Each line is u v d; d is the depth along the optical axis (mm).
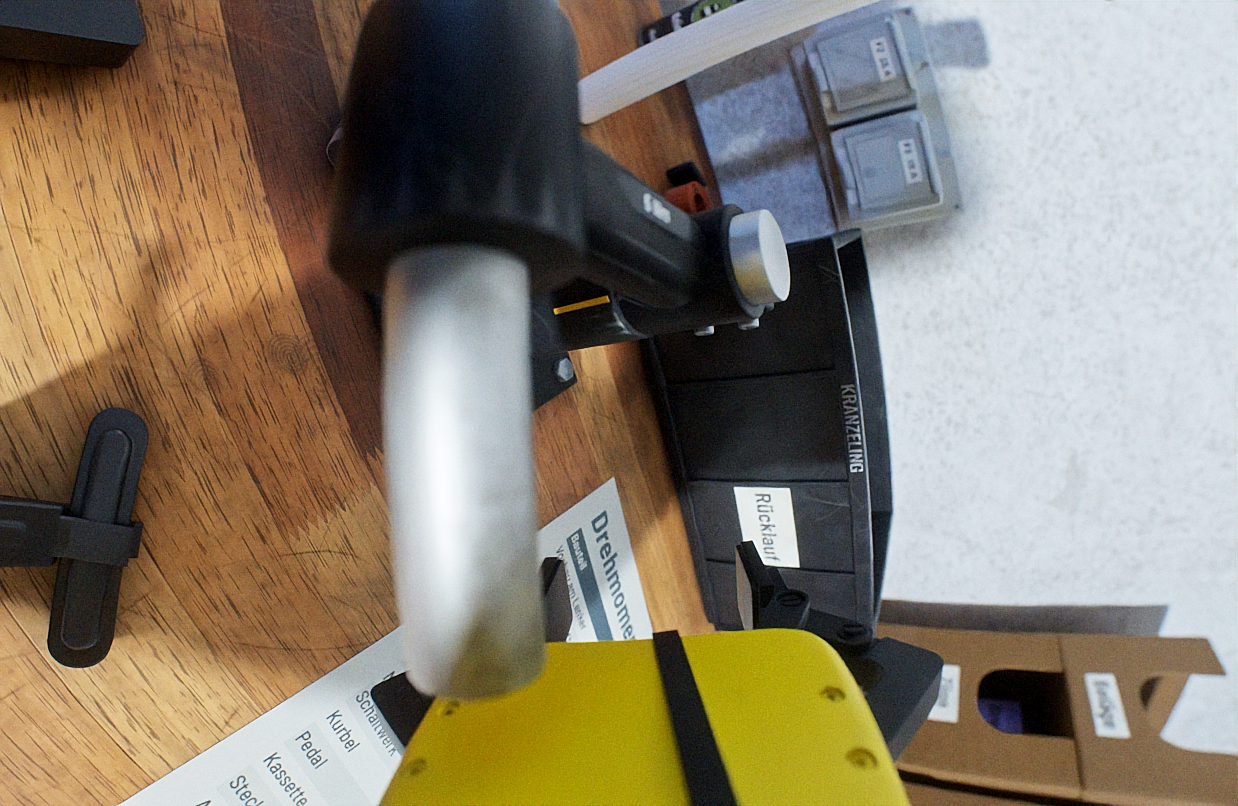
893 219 400
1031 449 418
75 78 89
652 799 59
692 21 354
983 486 463
